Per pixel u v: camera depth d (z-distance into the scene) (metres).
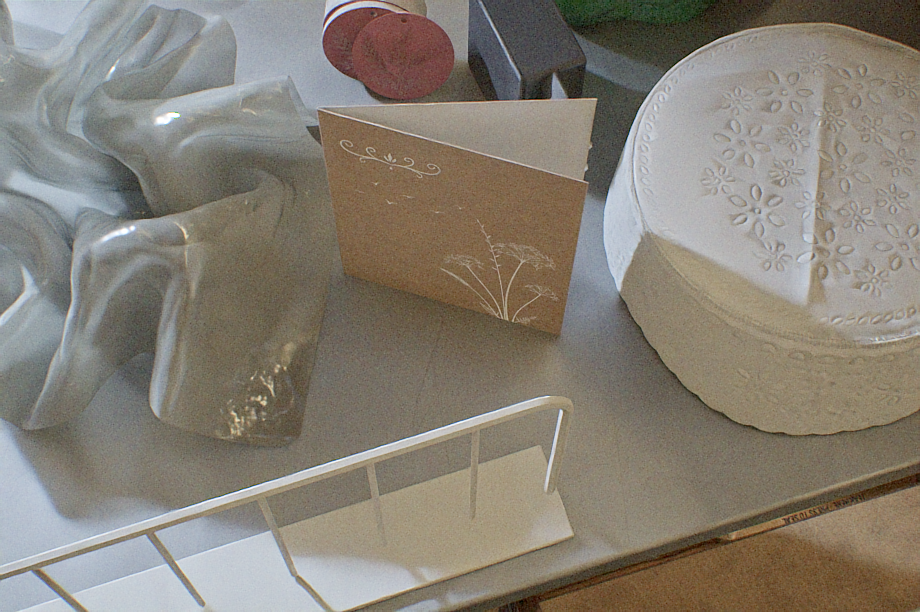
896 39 0.698
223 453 0.594
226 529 0.579
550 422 0.602
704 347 0.577
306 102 0.676
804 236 0.560
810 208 0.565
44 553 0.450
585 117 0.523
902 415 0.601
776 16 0.703
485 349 0.618
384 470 0.591
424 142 0.505
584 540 0.579
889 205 0.568
